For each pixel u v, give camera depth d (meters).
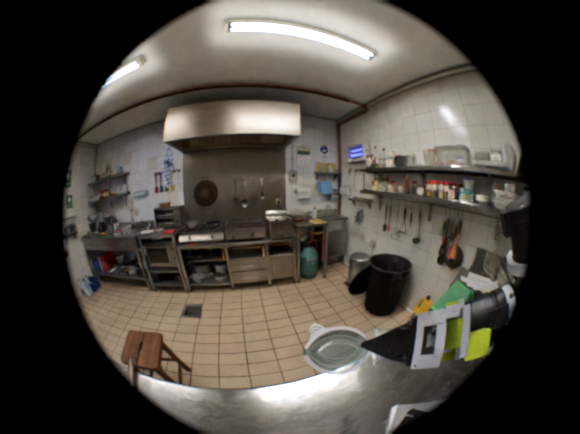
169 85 0.988
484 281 0.490
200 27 0.398
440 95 0.812
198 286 1.991
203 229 1.932
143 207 1.912
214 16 0.336
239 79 1.303
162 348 0.567
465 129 0.710
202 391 0.207
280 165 2.525
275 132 1.704
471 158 0.740
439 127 0.974
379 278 1.400
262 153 2.402
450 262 0.935
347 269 2.607
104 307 0.814
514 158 0.297
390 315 1.434
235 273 1.987
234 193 2.390
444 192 0.939
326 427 0.138
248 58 0.964
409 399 0.152
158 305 1.381
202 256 2.053
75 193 0.760
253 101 1.545
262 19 0.484
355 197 2.470
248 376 0.820
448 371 0.169
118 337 0.595
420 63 0.695
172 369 0.648
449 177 1.007
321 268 2.685
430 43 0.377
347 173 2.520
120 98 0.661
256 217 2.564
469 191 0.709
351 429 0.118
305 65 1.144
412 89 1.095
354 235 2.566
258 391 0.254
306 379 0.304
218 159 2.213
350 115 2.275
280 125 1.702
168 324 1.151
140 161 1.745
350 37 0.668
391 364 0.303
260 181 2.479
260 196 2.496
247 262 2.011
